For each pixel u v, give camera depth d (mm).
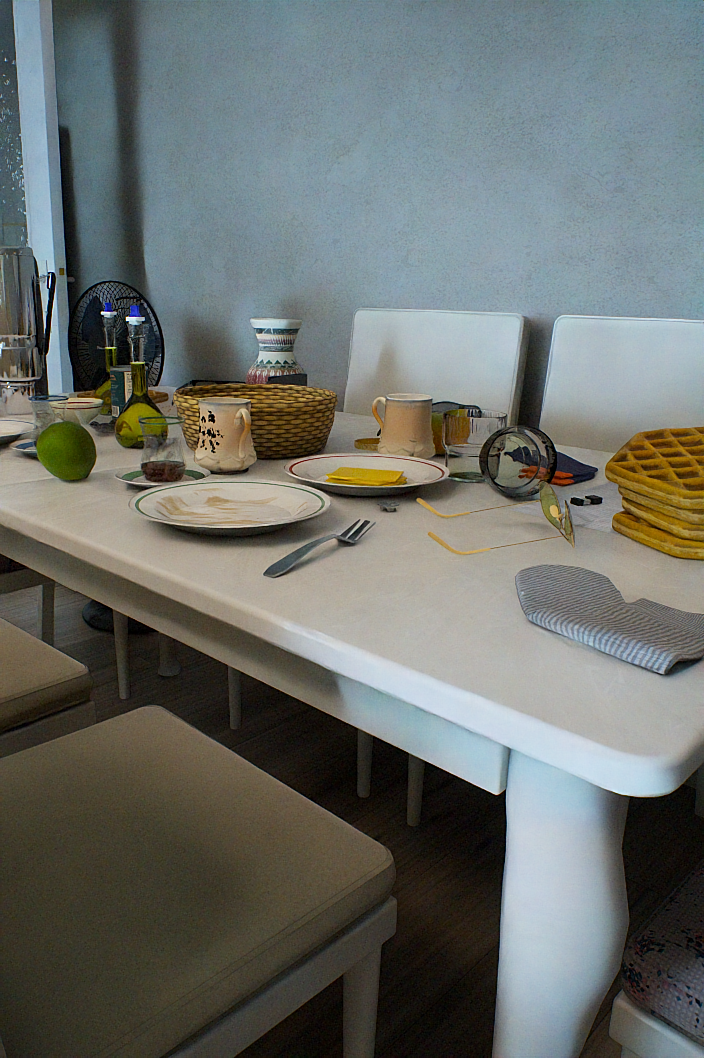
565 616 587
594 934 524
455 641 577
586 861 532
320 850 814
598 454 1316
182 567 718
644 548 810
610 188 1662
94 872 767
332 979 785
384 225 2070
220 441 1073
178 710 2034
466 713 501
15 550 1061
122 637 2037
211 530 795
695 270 1579
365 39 2006
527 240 1809
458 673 527
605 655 559
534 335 1840
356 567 730
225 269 2512
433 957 1284
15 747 1145
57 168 2451
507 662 545
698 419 1492
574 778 532
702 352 1482
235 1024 696
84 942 687
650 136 1590
